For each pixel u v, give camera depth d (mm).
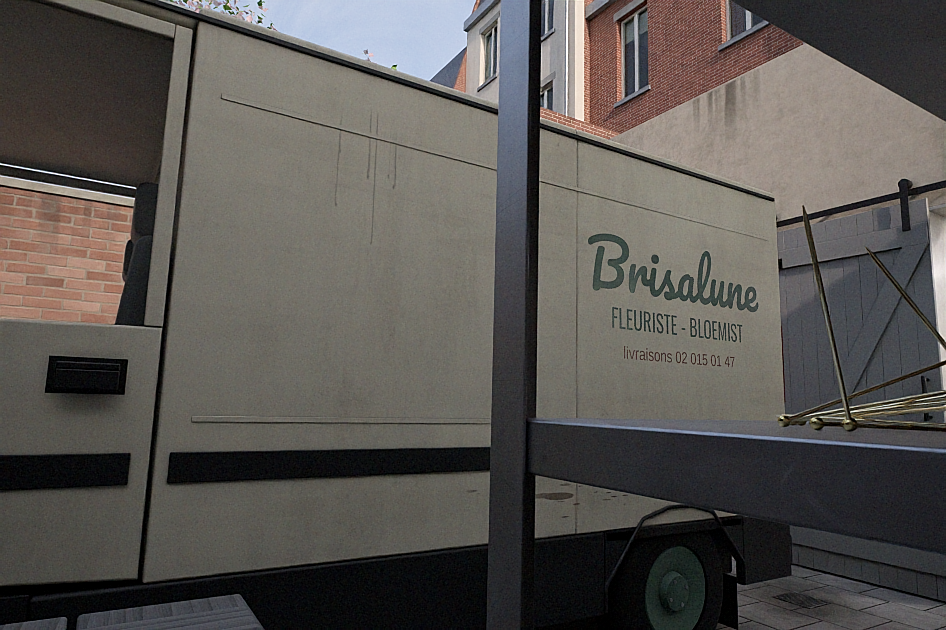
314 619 1549
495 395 389
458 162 1928
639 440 288
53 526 1293
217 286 1515
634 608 2126
